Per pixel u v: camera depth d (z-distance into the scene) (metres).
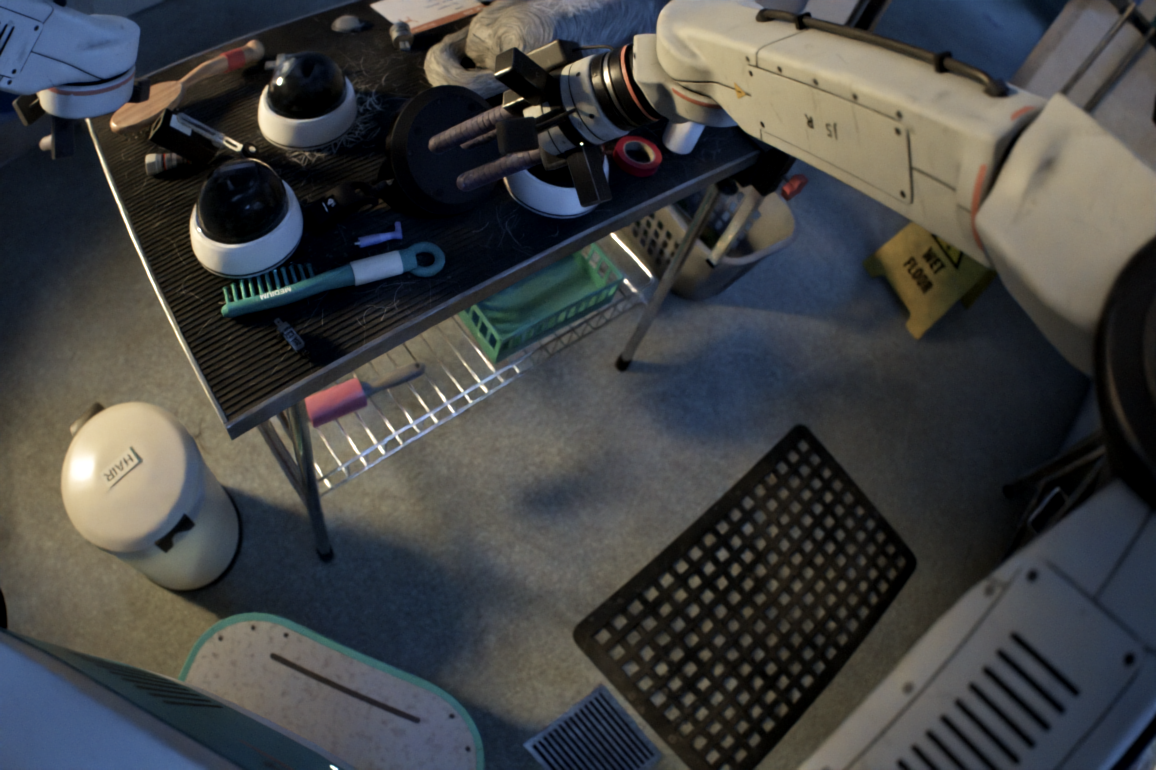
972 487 1.718
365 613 1.257
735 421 1.638
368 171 0.752
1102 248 0.190
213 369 0.605
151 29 1.873
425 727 0.953
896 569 1.540
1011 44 3.575
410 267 0.688
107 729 0.181
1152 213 0.175
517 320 1.315
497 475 1.449
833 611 1.455
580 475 1.489
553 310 1.343
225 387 0.601
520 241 0.750
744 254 1.813
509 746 1.195
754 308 1.815
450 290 0.701
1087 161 0.200
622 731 1.249
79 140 1.605
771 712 1.318
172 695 0.298
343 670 0.966
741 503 1.535
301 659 0.957
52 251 1.434
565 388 1.578
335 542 1.307
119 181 0.676
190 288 0.637
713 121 0.456
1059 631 0.161
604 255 1.322
